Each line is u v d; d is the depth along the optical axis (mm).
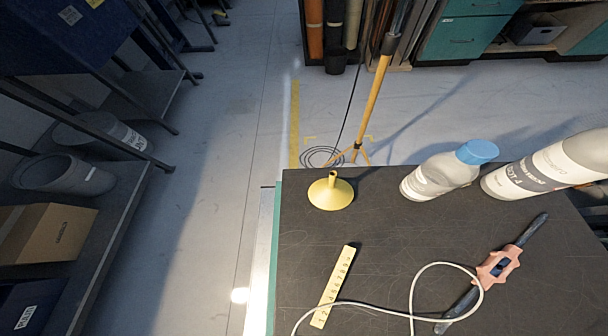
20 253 756
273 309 270
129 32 1186
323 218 302
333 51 1829
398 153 1426
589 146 191
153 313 973
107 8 1067
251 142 1505
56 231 867
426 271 263
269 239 321
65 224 901
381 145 1466
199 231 1172
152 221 1208
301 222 300
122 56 1808
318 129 1558
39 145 1239
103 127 1170
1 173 1085
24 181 919
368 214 304
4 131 1104
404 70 1907
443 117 1596
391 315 240
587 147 192
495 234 285
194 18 2567
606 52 1789
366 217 302
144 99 1508
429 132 1520
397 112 1635
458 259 270
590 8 1615
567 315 237
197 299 999
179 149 1485
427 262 269
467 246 278
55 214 872
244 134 1547
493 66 1923
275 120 1617
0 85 653
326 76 1897
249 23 2468
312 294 253
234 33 2349
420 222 296
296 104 1707
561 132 1493
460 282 256
